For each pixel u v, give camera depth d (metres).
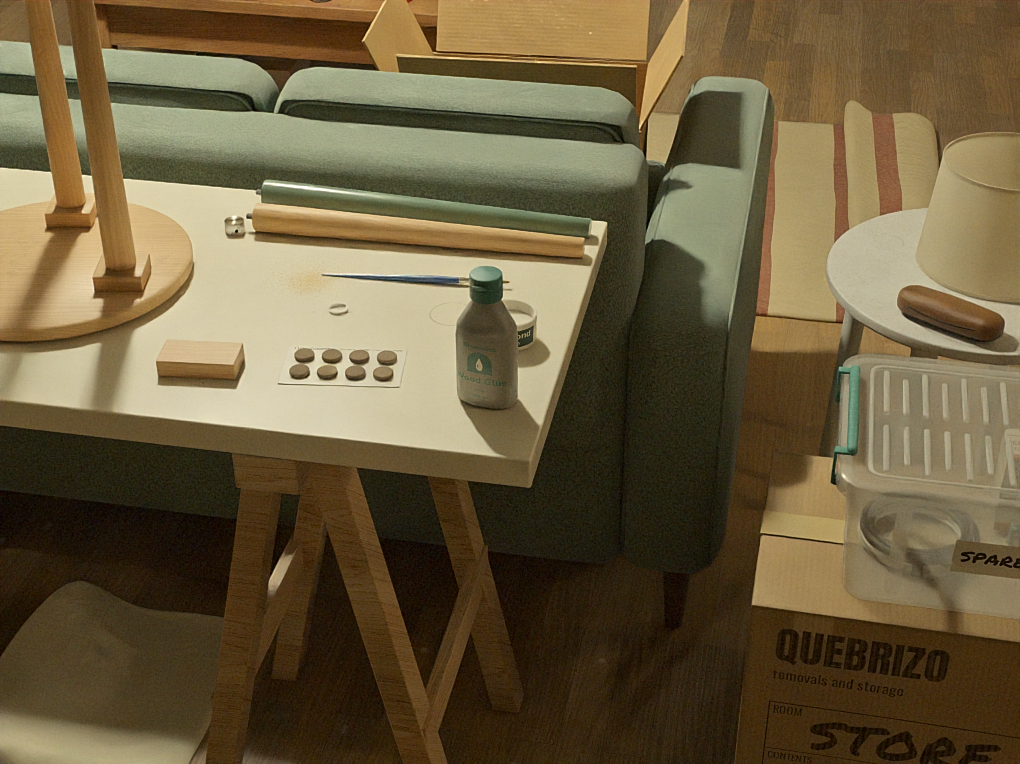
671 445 2.220
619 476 2.293
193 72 2.232
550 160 2.082
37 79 1.847
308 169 2.109
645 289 2.175
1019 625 1.912
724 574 2.584
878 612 1.932
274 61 4.053
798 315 3.247
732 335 2.139
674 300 2.139
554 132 2.140
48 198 2.050
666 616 2.470
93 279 1.795
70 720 2.306
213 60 2.252
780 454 2.207
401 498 2.373
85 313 1.765
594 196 2.048
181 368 1.688
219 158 2.130
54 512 2.727
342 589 2.556
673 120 4.058
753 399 3.009
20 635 2.418
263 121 2.189
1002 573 1.879
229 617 1.879
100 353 1.736
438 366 1.712
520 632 2.470
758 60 4.421
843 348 2.582
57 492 2.514
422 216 1.973
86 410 1.646
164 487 2.457
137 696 2.348
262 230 1.960
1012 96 4.205
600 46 2.721
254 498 1.770
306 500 2.181
